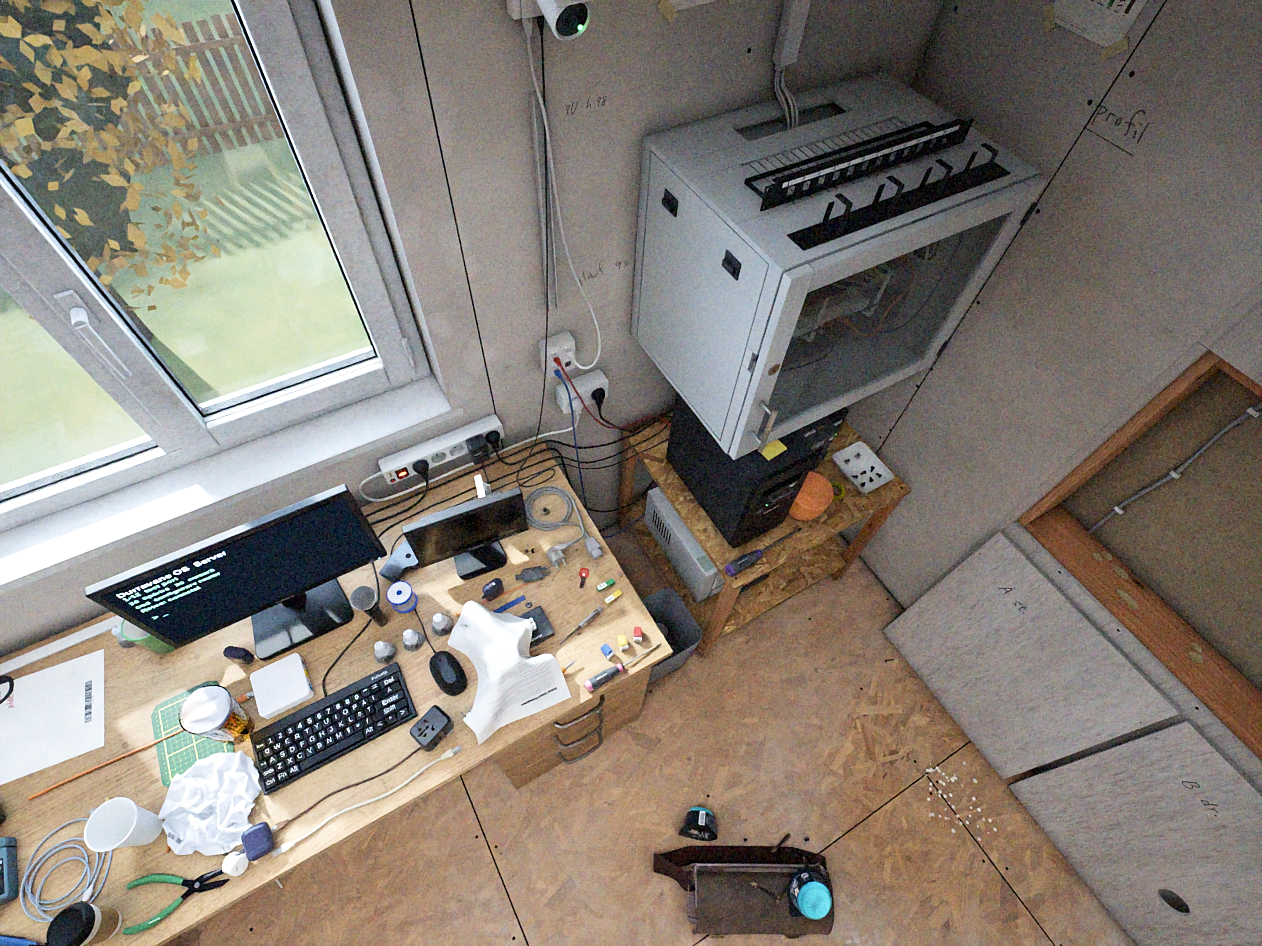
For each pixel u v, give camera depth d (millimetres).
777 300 1035
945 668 2032
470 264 1210
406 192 1042
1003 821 1910
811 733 2029
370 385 1443
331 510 1203
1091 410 1388
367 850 1812
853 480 1840
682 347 1390
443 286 1217
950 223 1101
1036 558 1675
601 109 1107
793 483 1542
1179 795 1535
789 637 2200
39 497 1267
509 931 1721
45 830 1171
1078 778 1750
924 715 2072
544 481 1624
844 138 1215
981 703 1953
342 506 1211
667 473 1834
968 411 1677
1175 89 1050
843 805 1919
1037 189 1167
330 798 1216
